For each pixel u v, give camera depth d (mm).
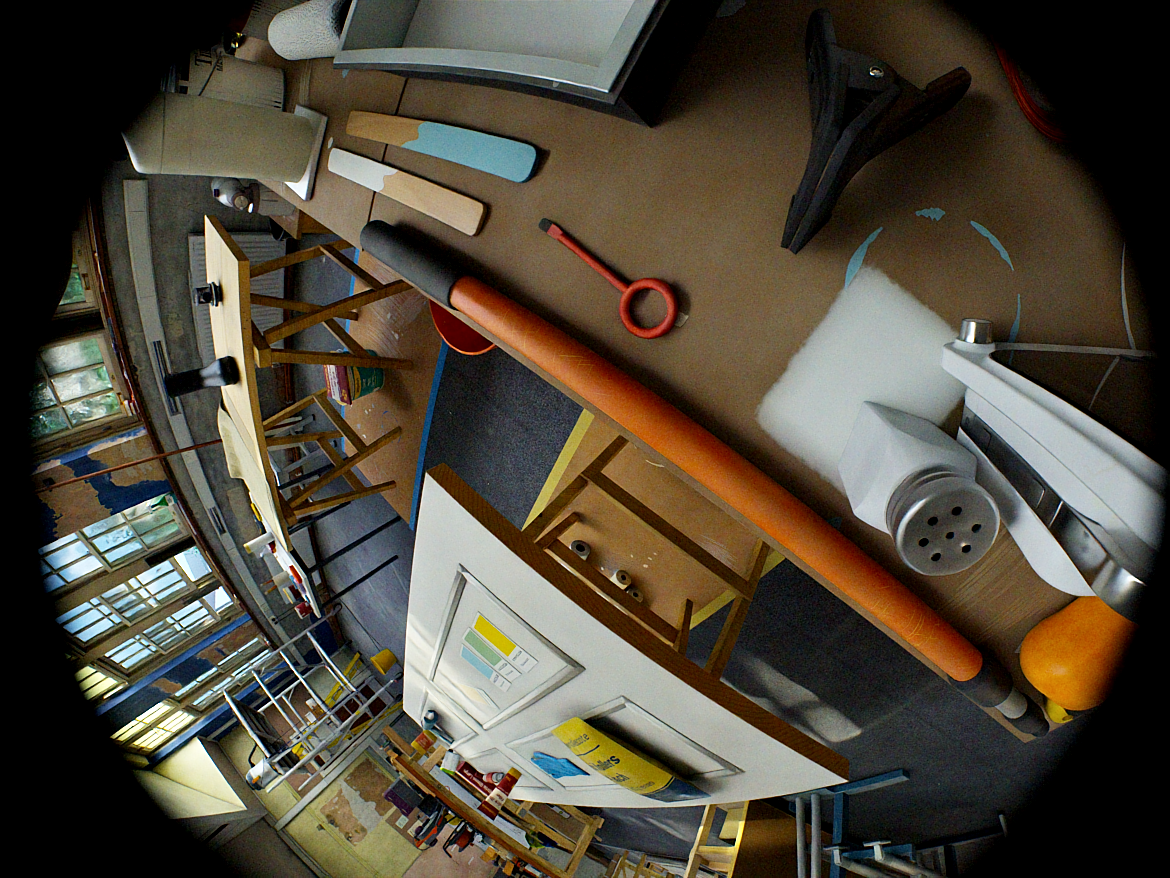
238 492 2398
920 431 124
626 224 195
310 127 279
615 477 1239
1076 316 95
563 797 860
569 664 464
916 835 1159
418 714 1298
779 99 130
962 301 126
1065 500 61
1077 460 50
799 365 179
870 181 128
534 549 441
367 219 294
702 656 1364
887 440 123
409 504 2011
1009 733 767
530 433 1348
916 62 90
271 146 252
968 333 115
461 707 858
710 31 126
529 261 233
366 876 3014
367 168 265
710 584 1214
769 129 140
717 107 145
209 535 2260
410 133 230
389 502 2148
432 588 586
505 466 1477
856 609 208
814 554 181
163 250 1081
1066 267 90
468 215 235
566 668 473
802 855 1065
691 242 183
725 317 191
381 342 1613
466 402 1455
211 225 727
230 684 2773
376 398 1800
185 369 1541
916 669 924
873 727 1083
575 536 1432
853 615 991
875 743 1102
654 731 448
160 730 2304
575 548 1373
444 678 802
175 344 1407
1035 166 82
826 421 182
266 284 1703
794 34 110
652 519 948
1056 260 92
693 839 2395
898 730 1028
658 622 1092
